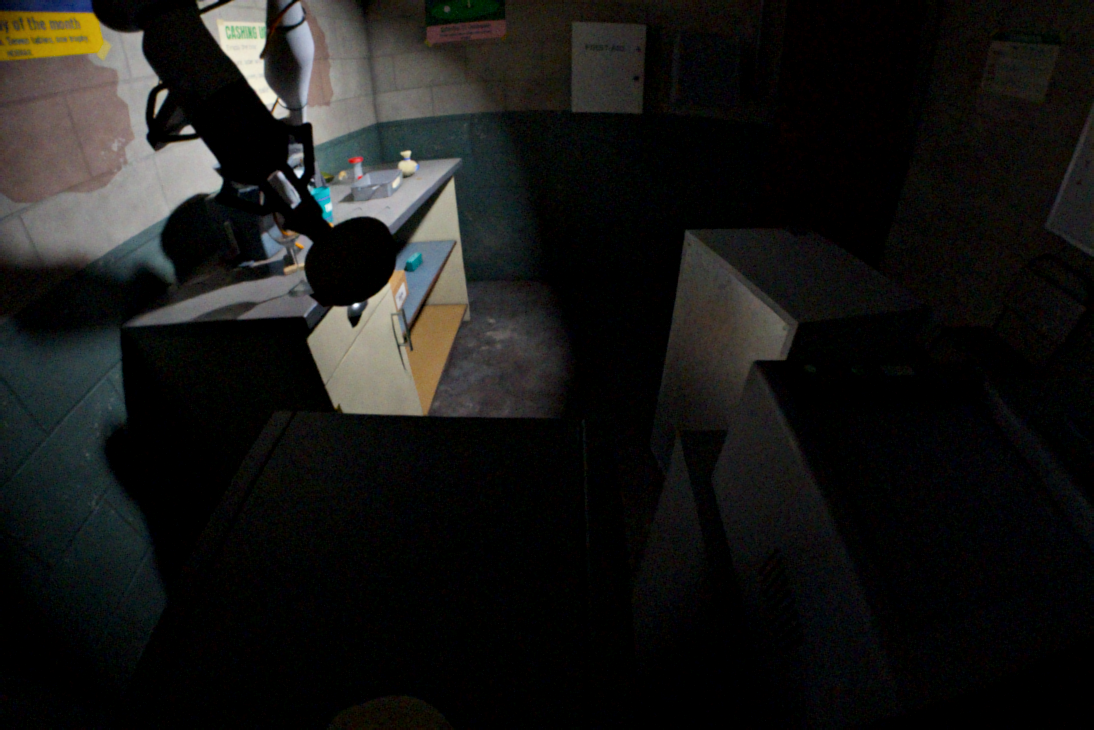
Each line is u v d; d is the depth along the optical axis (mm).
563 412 1788
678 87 1876
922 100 1836
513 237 2566
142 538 760
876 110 1930
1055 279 1193
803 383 455
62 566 524
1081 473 490
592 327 2296
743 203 2380
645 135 2166
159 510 832
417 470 451
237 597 315
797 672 319
